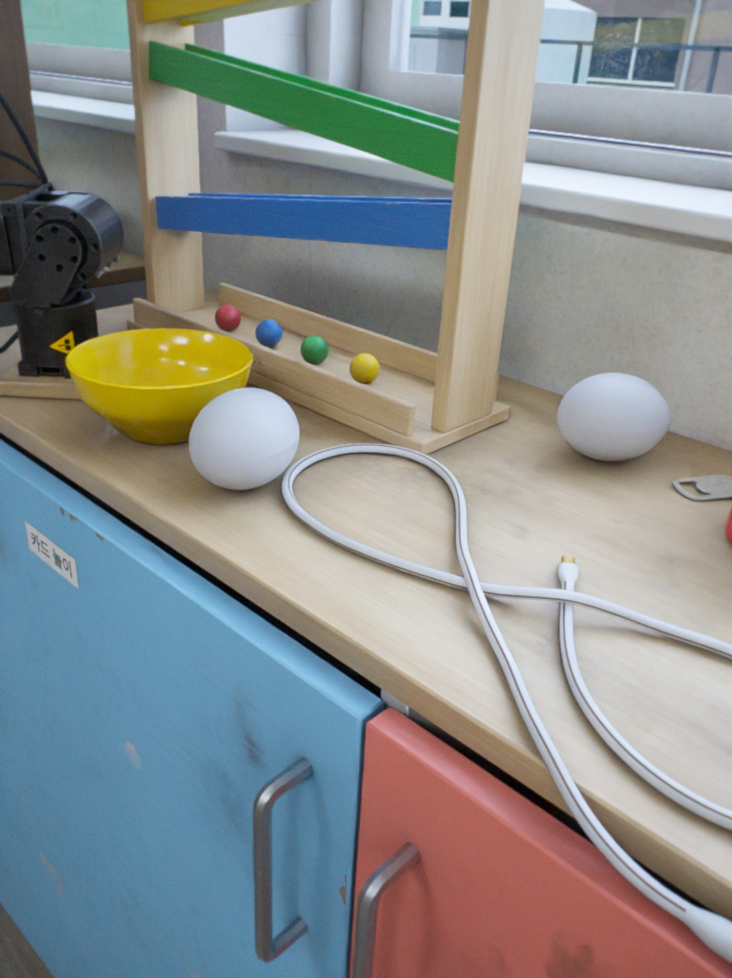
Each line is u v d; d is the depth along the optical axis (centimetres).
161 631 50.4
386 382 69.6
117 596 53.2
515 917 35.3
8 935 109.8
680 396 66.6
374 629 41.6
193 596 46.6
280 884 49.8
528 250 72.0
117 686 57.8
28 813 84.2
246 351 61.7
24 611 66.3
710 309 62.8
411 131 55.6
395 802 38.9
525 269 72.8
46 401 65.2
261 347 68.6
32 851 87.8
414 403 65.7
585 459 61.0
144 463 56.6
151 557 49.9
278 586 44.5
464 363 59.4
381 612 42.9
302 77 65.6
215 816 53.2
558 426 66.2
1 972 105.4
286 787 41.9
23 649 69.4
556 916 33.5
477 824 35.2
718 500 56.3
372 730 38.4
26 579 63.8
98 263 61.7
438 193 76.6
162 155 76.6
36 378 65.8
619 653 41.0
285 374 67.2
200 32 91.8
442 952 40.0
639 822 31.8
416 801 37.7
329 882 45.6
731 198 66.1
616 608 42.4
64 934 89.2
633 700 38.0
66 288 61.7
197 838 56.3
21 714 75.5
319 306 92.2
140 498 52.2
